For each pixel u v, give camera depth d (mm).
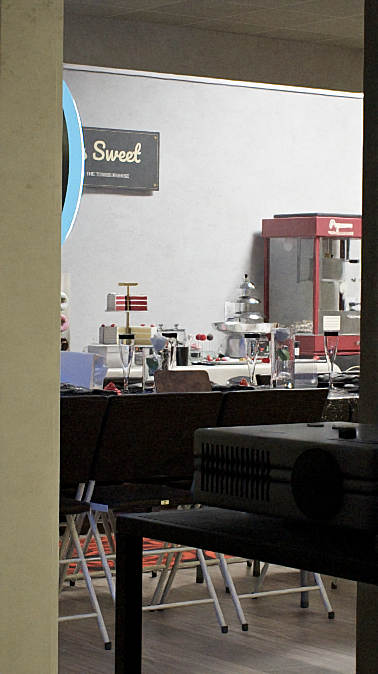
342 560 1691
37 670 3203
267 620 5911
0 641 3154
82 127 8596
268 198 9357
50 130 3188
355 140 9722
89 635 5623
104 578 6732
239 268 9251
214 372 8189
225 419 5773
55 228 3208
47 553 3209
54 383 3216
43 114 3179
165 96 8929
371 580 1658
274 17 11682
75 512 5415
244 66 12486
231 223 9210
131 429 5554
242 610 6091
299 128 9474
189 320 9061
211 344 9152
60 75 3205
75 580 6544
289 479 1870
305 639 5596
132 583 1990
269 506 1896
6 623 3161
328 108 9596
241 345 8700
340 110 9649
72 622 5839
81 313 8657
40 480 3196
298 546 1767
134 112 8816
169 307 8981
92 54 11702
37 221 3177
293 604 6217
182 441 5700
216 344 9172
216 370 8199
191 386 5806
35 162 3171
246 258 9277
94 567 6959
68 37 11584
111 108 8731
